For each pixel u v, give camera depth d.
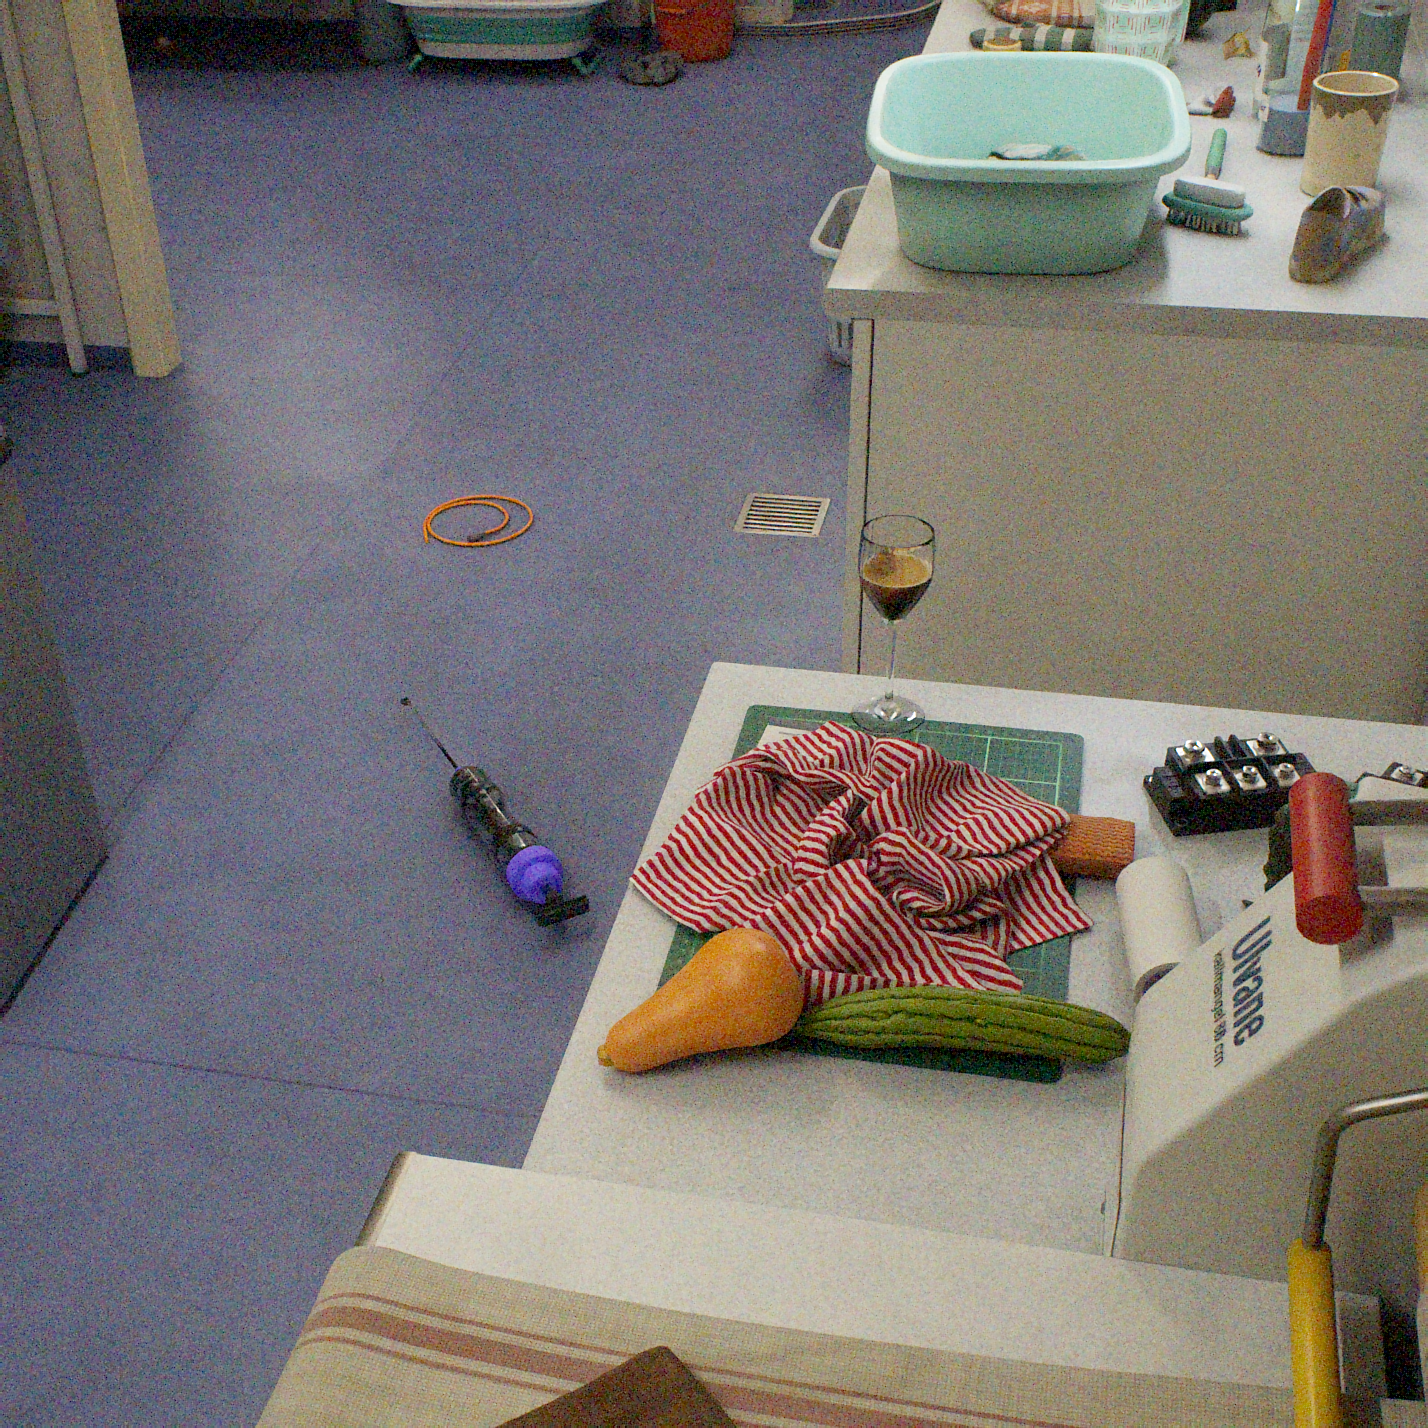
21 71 3.609
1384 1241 0.819
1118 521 1.880
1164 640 1.945
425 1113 2.223
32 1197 2.141
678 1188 1.043
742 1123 1.080
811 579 3.183
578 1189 0.905
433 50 5.604
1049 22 2.480
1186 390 1.787
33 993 2.418
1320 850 0.762
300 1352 0.835
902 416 1.866
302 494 3.500
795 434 3.625
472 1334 0.835
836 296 1.809
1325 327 1.723
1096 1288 0.847
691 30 5.589
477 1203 0.900
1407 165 2.020
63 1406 1.914
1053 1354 0.820
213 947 2.477
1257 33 2.439
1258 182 1.995
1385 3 2.153
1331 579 1.865
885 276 1.824
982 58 1.992
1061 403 1.822
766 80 5.480
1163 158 1.713
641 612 3.118
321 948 2.468
